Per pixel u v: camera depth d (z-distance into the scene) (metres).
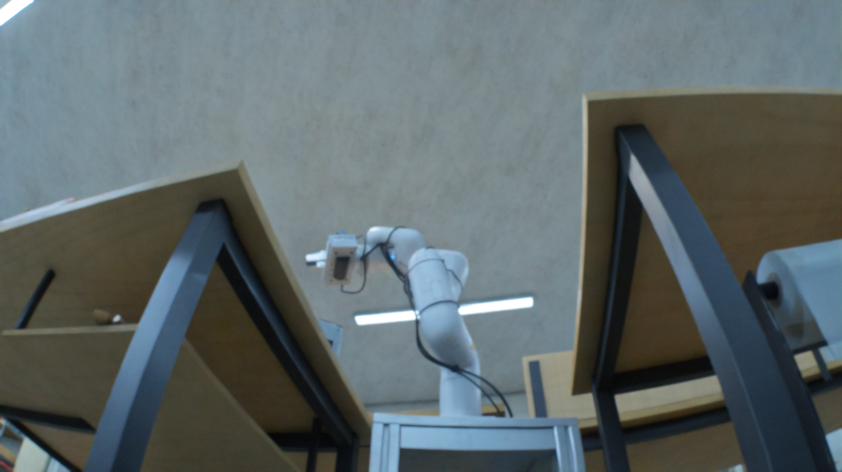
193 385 0.637
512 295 3.179
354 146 2.450
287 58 2.117
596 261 0.762
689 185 0.657
